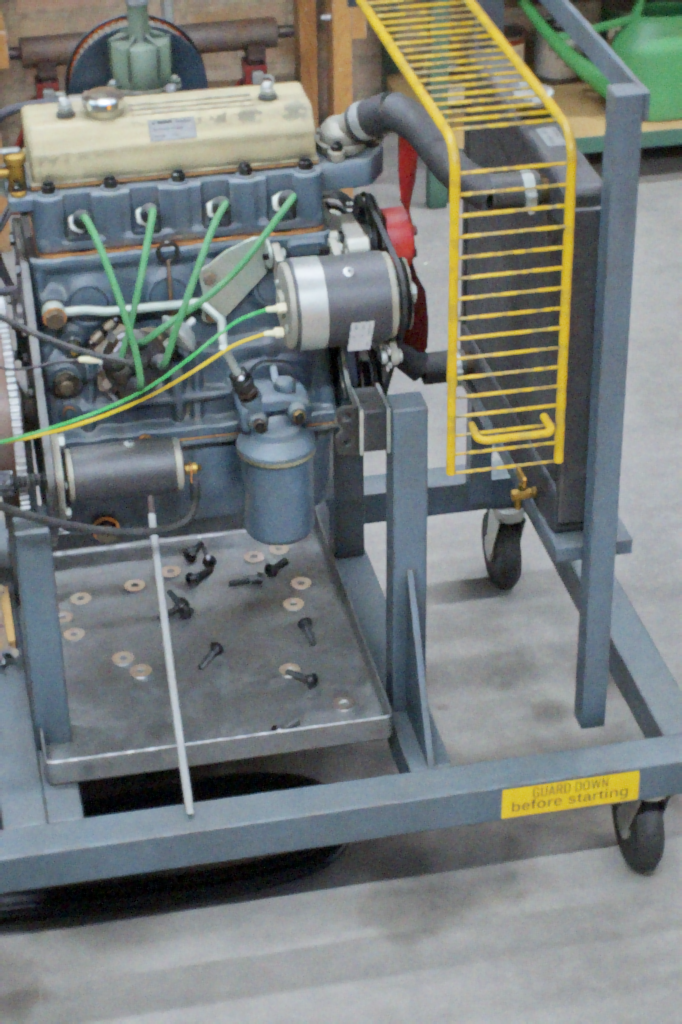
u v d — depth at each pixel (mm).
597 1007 2450
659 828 2569
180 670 2648
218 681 2628
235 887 2592
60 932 2565
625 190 2194
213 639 2702
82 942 2550
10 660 2680
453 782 2470
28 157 2343
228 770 2817
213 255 2366
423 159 2313
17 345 2490
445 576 3193
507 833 2705
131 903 2573
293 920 2577
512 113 2432
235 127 2343
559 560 2452
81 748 2521
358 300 2277
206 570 2818
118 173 2335
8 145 4514
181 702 2593
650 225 4218
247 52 4290
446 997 2467
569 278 2251
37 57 4213
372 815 2444
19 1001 2470
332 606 2760
